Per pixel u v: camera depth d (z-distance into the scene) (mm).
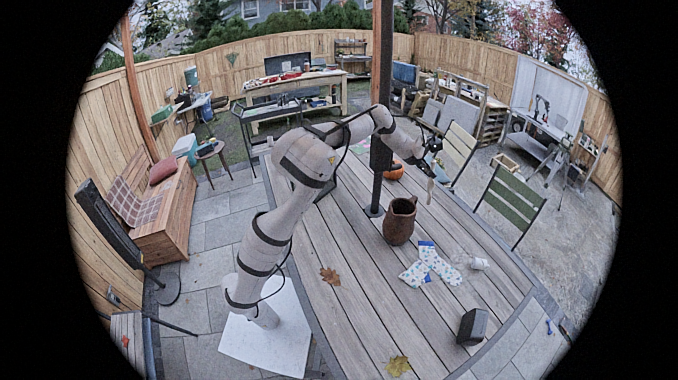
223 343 551
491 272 672
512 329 926
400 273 725
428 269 720
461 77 2607
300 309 713
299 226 913
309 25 5854
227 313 1172
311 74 3363
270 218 380
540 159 2402
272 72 4780
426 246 808
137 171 1483
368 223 923
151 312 973
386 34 508
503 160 2631
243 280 408
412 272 709
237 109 4748
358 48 6174
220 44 4767
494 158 2513
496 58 4053
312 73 3452
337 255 797
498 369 712
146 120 1681
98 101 764
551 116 2506
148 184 1650
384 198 1047
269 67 4654
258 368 883
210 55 4383
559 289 1010
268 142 2495
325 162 348
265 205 2072
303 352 572
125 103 1244
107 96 893
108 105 934
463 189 2218
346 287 689
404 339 524
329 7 5745
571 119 2040
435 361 444
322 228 905
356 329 565
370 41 6167
